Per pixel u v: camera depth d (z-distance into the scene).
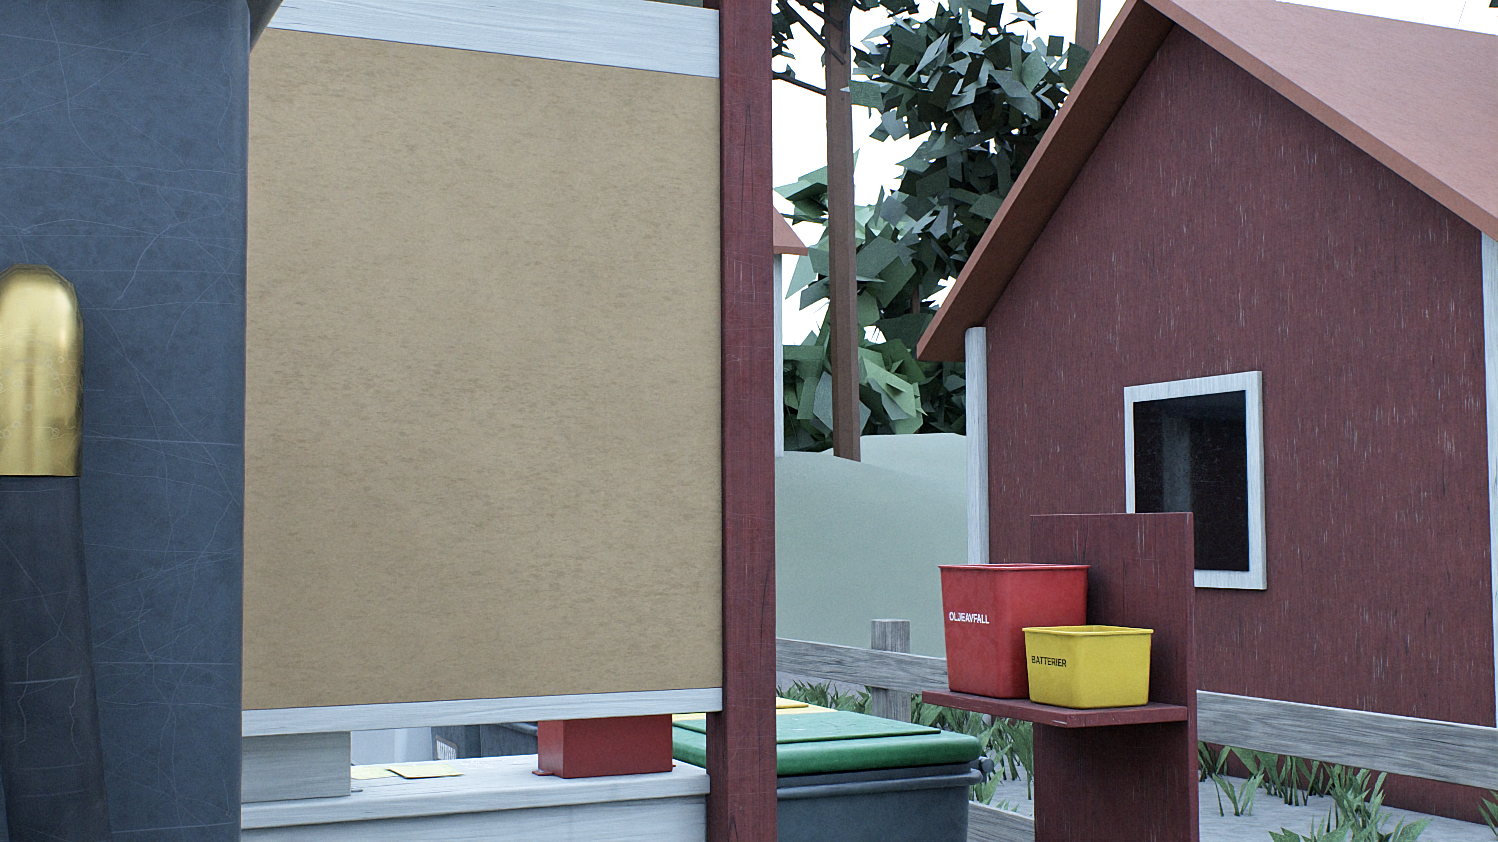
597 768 2.222
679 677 2.177
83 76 0.651
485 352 2.095
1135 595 2.628
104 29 0.655
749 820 2.193
